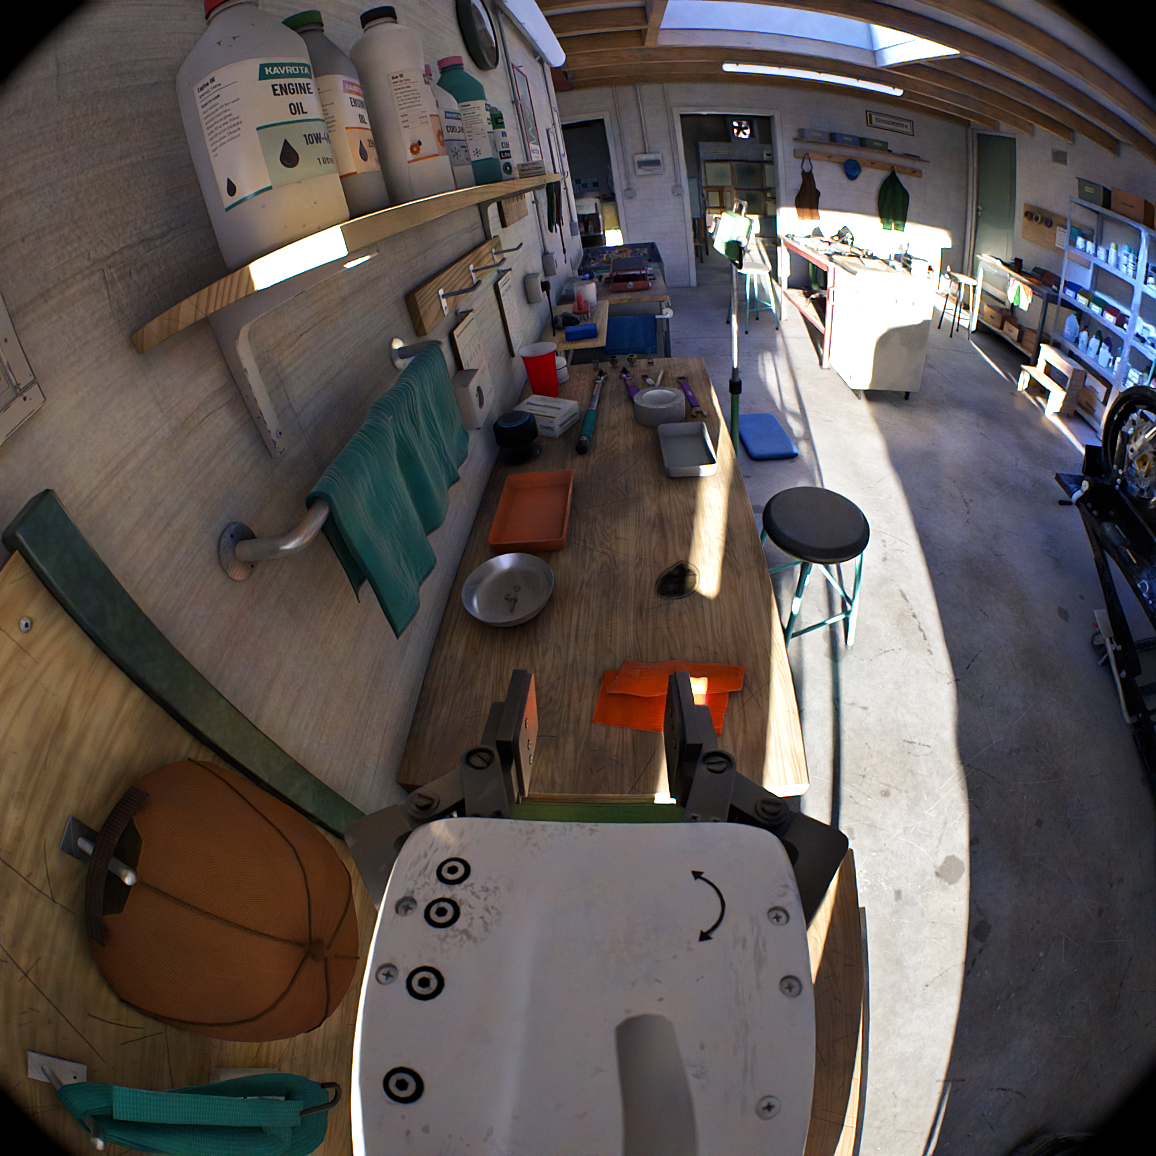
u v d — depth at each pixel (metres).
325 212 0.246
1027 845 0.954
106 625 0.196
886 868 1.075
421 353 0.567
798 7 1.006
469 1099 0.054
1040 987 0.626
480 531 0.906
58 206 0.123
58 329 0.163
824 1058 0.301
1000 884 0.913
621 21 1.513
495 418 1.081
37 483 0.170
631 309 1.884
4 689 0.128
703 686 0.603
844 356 2.701
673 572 0.765
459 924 0.091
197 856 0.175
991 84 1.122
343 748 0.491
